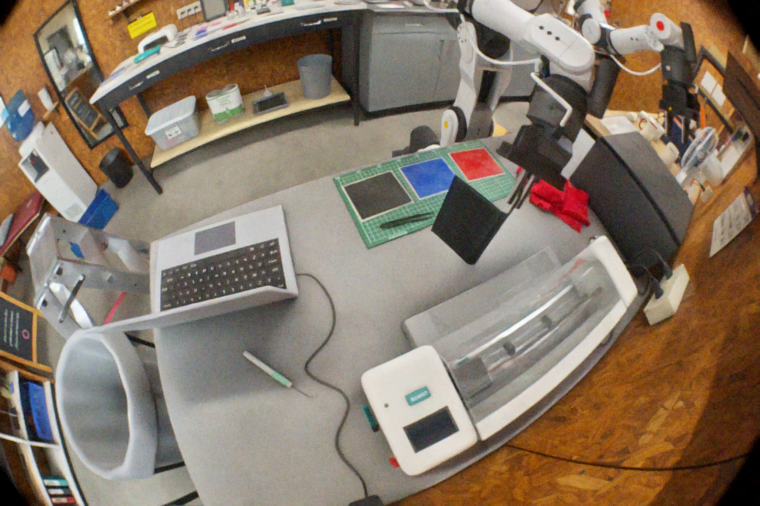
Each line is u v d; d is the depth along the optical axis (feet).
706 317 0.520
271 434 1.098
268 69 5.526
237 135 5.889
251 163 5.387
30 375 1.645
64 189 3.565
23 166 2.132
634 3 3.905
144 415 1.165
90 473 1.667
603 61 0.742
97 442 1.063
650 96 6.179
